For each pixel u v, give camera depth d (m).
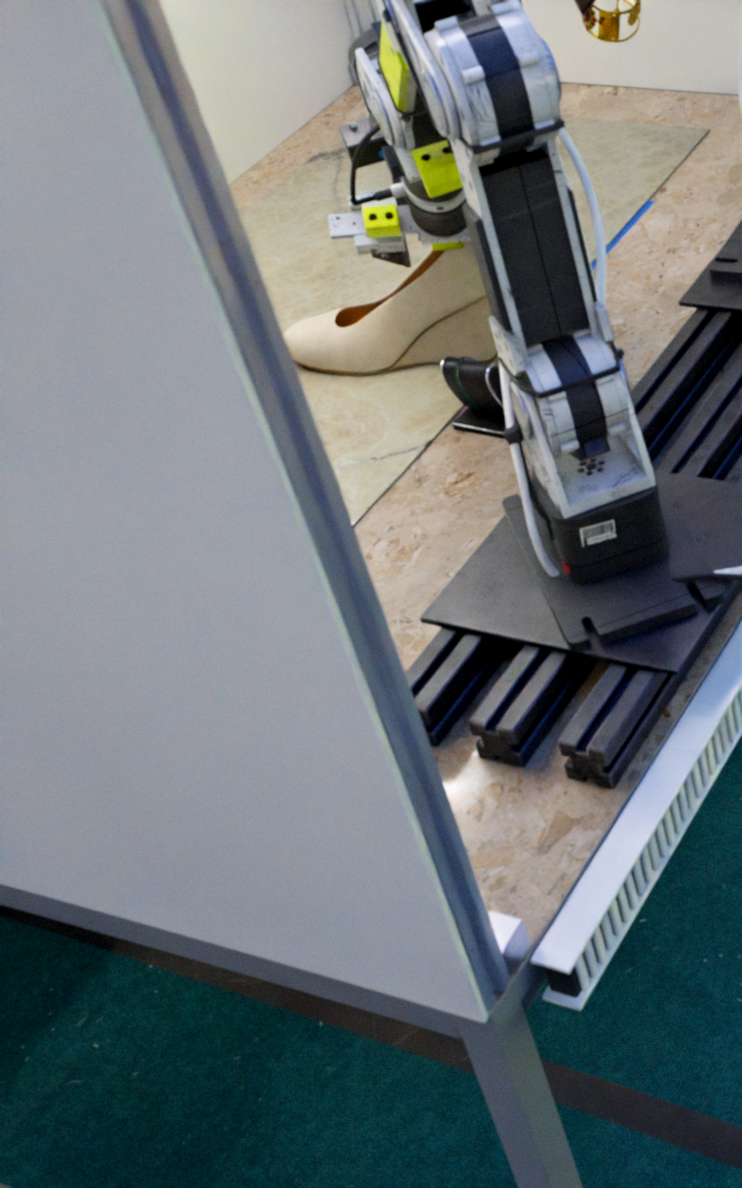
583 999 1.154
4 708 1.066
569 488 1.294
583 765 1.230
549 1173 1.254
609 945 1.179
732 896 2.320
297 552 0.840
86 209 0.737
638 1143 2.056
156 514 0.866
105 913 1.225
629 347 1.689
